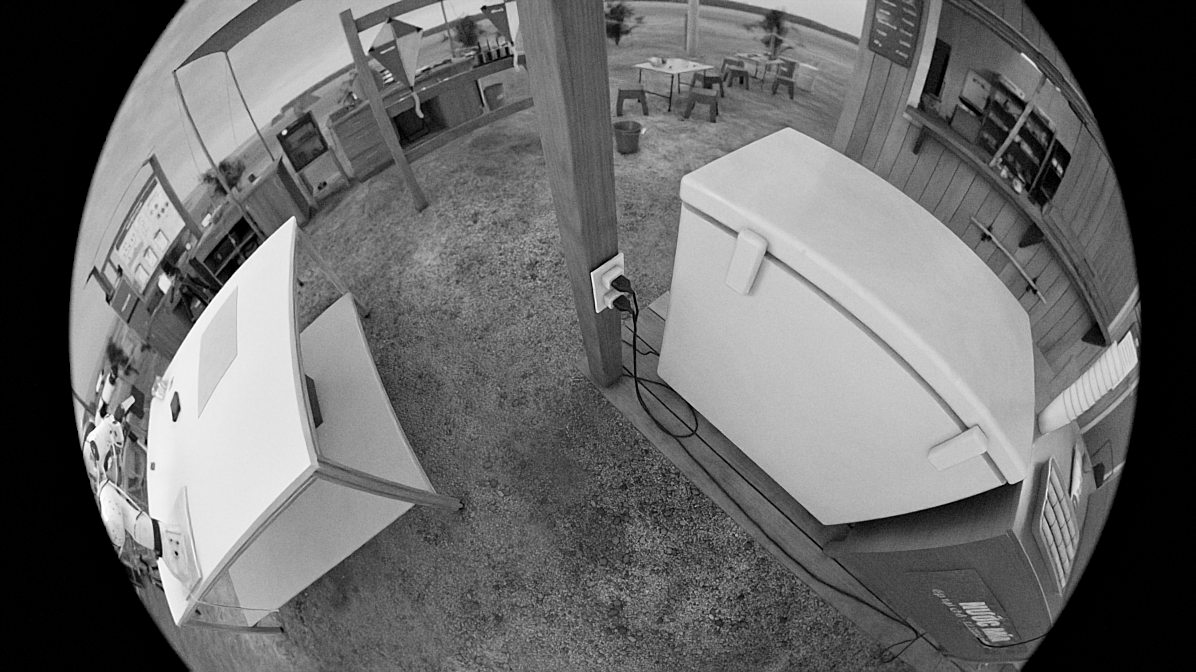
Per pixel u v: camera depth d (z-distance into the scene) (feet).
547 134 1.627
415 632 2.474
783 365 2.157
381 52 3.756
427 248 6.091
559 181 1.876
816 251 1.471
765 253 1.771
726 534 3.142
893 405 1.459
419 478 2.957
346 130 6.906
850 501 2.264
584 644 2.531
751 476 3.480
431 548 3.151
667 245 5.601
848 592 2.432
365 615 2.486
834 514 2.595
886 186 1.885
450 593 2.841
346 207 7.851
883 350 1.372
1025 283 2.948
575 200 1.882
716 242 1.991
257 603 1.595
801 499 3.009
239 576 1.736
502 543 3.225
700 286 2.405
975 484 0.984
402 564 2.996
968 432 0.967
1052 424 0.609
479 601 2.811
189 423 1.443
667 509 3.374
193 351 2.019
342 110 6.499
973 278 1.336
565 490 3.566
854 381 1.660
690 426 3.894
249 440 1.425
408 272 5.754
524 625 2.663
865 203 1.726
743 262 1.789
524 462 3.768
